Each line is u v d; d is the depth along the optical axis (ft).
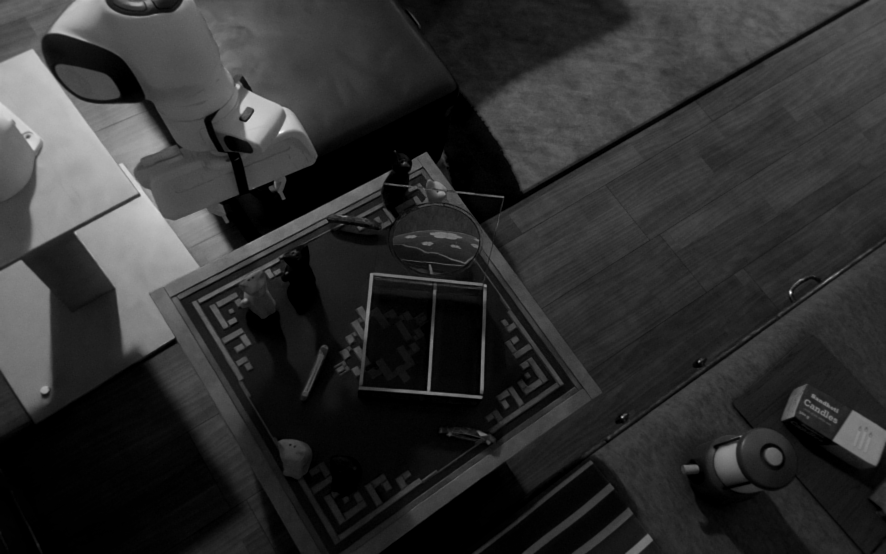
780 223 6.827
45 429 5.304
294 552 5.242
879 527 4.368
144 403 5.458
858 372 4.730
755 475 3.758
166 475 5.305
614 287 6.351
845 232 6.891
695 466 4.070
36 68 4.365
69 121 4.275
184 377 5.564
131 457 5.316
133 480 5.264
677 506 4.256
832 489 4.409
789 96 7.380
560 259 6.374
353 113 4.976
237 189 3.103
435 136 5.512
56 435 5.300
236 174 3.004
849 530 4.335
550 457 5.740
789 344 4.739
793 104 7.351
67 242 4.835
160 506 5.228
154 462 5.325
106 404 5.420
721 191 6.864
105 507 5.179
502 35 7.121
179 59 2.509
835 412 4.429
